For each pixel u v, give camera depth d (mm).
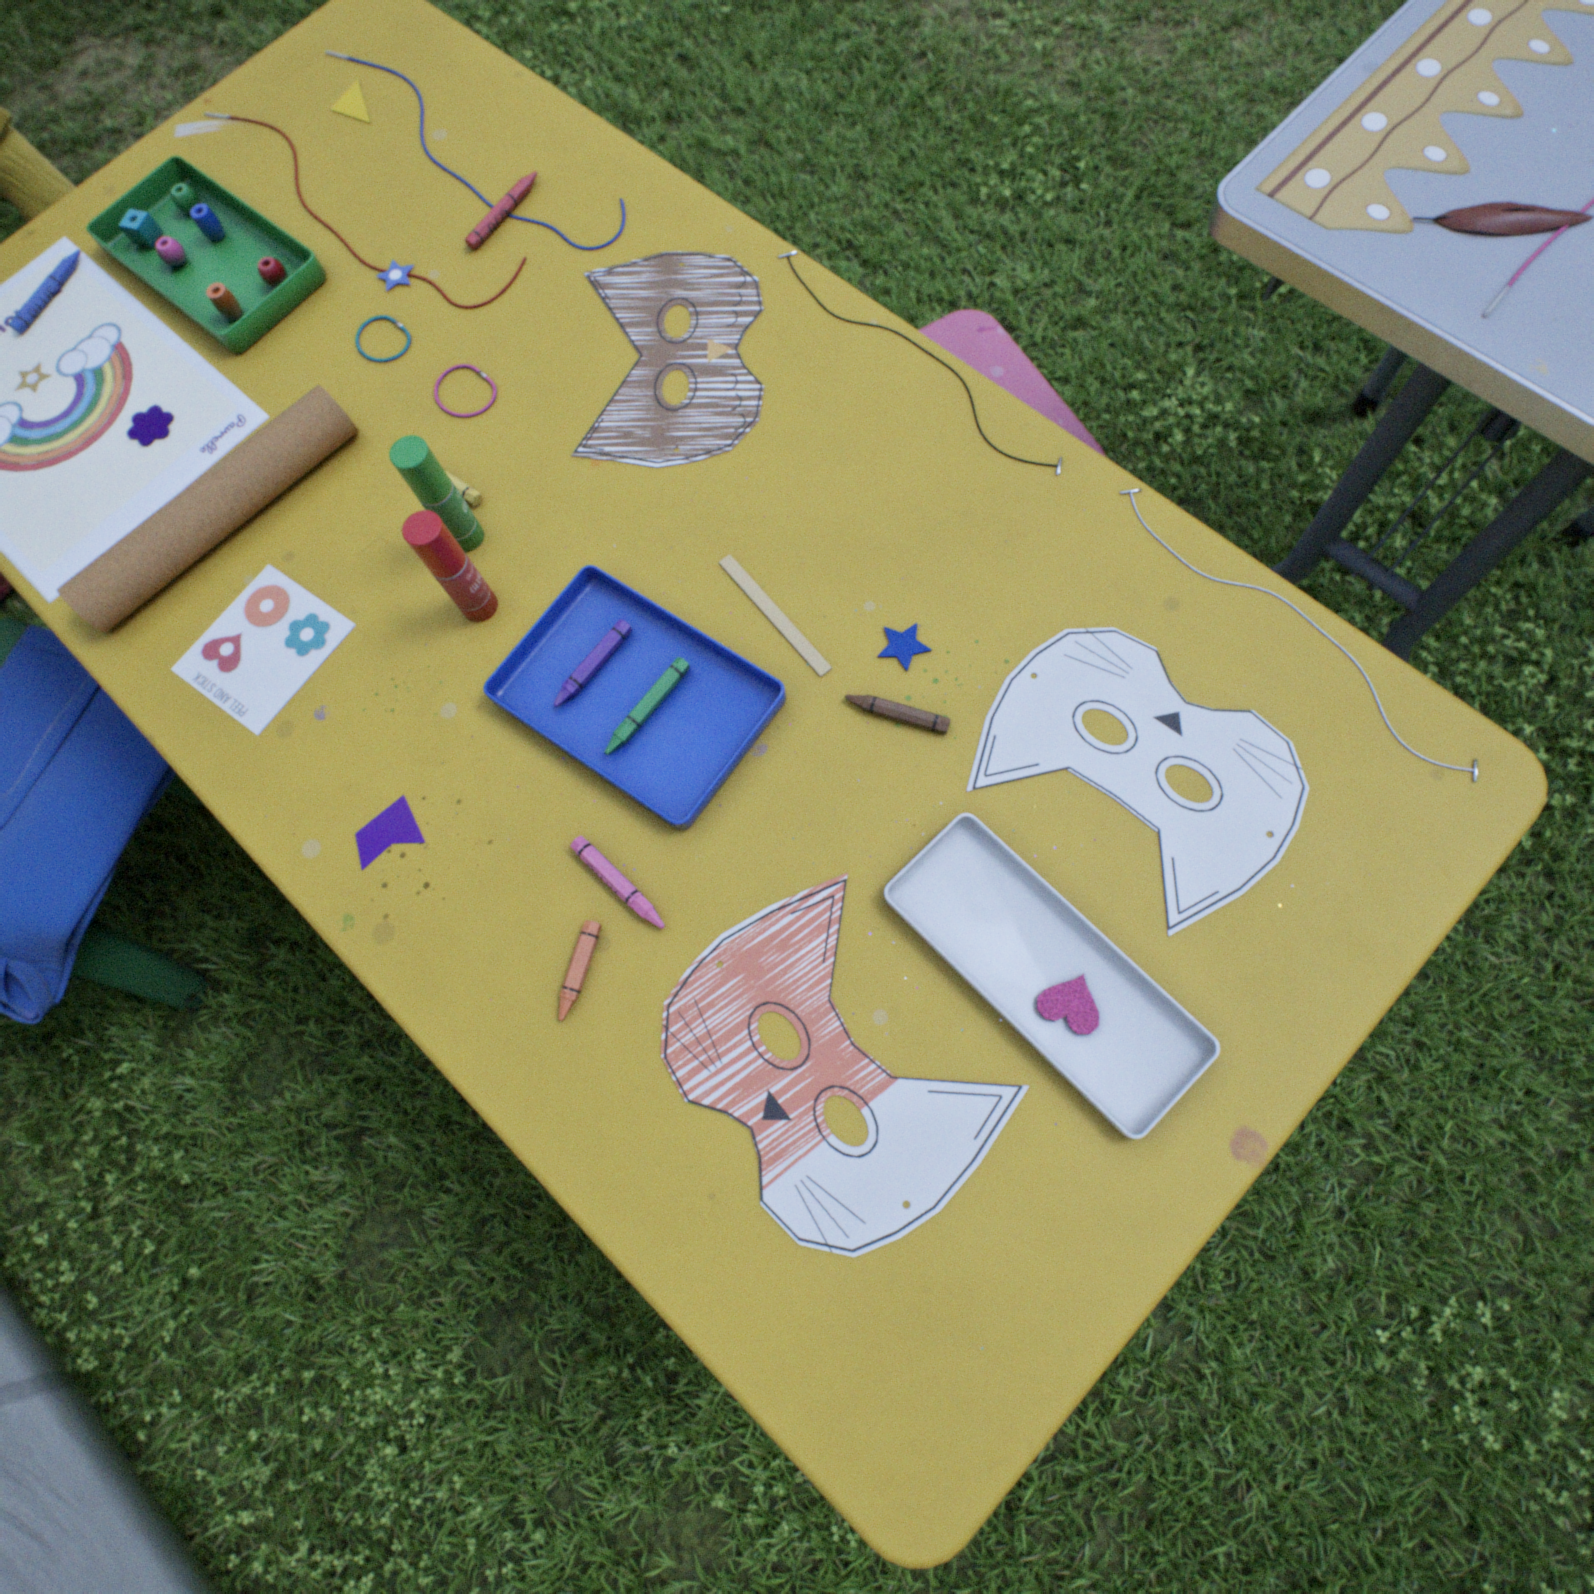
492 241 818
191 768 688
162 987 1088
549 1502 973
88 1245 1060
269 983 1139
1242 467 1268
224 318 811
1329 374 1298
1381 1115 1027
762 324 771
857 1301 556
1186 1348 975
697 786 655
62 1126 1121
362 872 655
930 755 652
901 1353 546
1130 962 589
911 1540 519
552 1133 596
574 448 748
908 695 667
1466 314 586
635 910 625
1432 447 1249
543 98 865
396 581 723
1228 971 597
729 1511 948
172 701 706
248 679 706
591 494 734
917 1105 585
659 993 617
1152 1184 564
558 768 668
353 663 704
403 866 655
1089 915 613
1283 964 596
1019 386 977
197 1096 1113
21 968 887
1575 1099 1019
